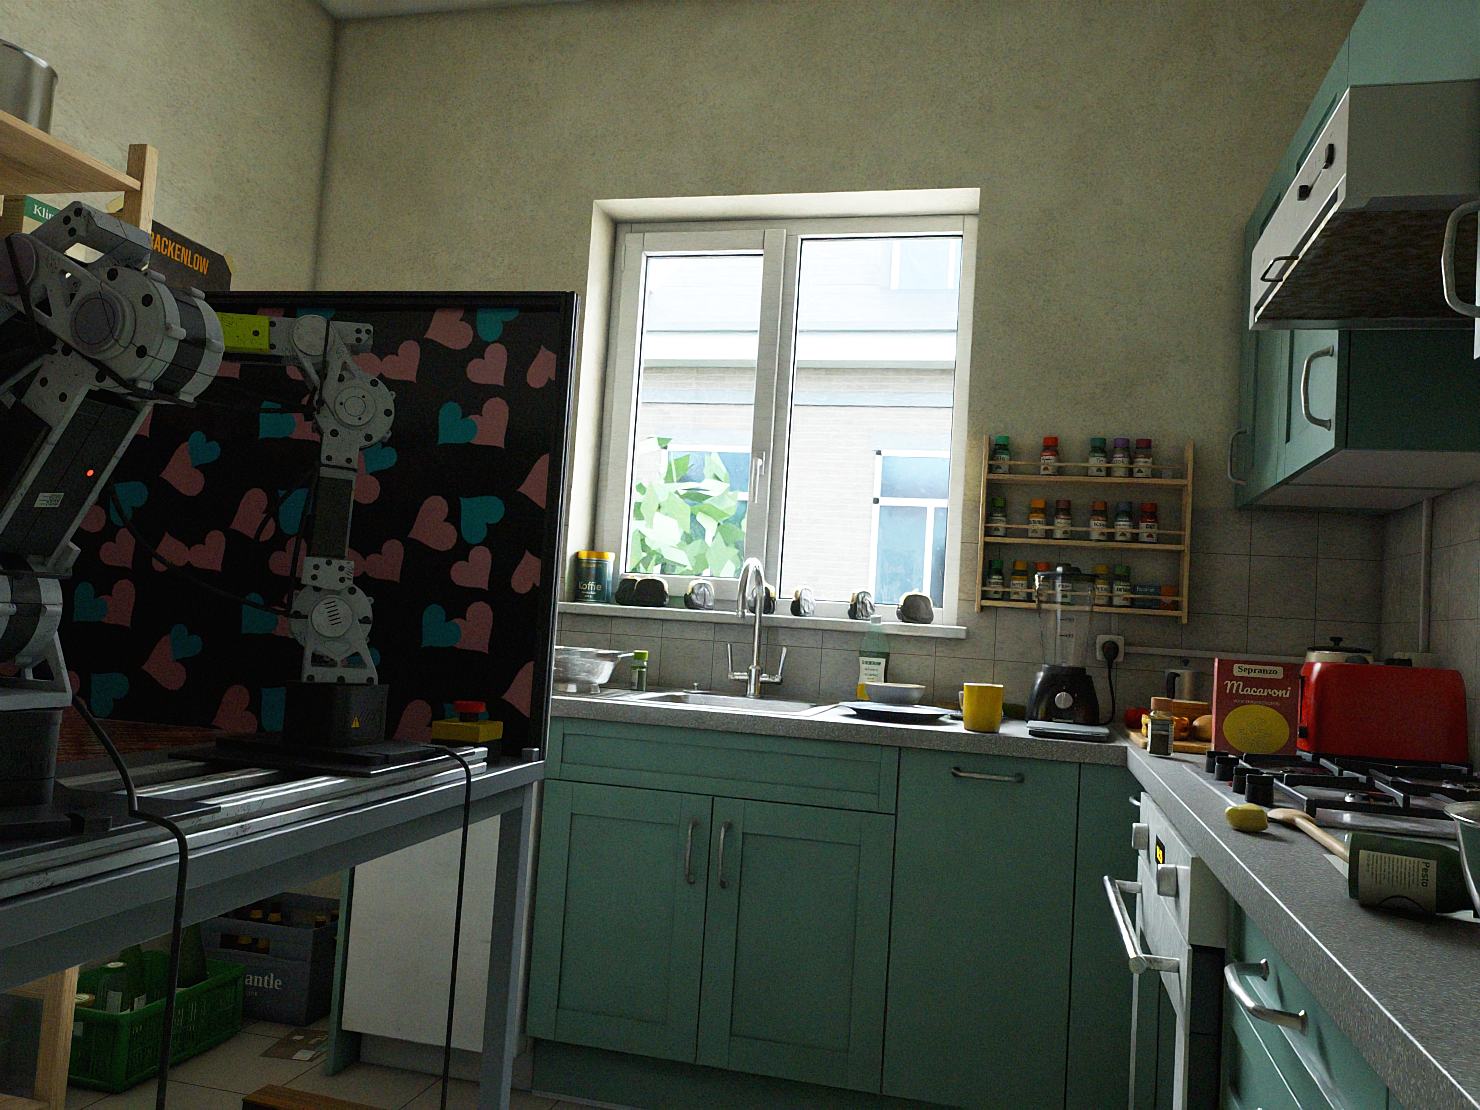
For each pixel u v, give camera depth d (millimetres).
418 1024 2566
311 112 3417
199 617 1674
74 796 828
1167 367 2852
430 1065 2652
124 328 750
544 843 2542
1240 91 2859
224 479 1682
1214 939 1330
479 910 2551
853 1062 2345
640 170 3237
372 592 1618
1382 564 2692
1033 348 2935
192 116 2946
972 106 3020
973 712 2332
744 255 3353
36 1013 2509
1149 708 2795
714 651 3072
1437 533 2340
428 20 3441
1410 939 804
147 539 1703
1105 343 2892
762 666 3037
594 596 3215
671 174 3214
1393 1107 734
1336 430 1891
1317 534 2733
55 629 829
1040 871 2284
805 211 3249
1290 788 1434
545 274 3285
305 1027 2890
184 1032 2634
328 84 3491
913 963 2330
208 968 2849
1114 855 2252
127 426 817
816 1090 2422
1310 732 2024
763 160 3150
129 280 760
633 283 3393
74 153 2083
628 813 2501
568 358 1559
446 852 2581
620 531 3345
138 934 826
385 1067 2673
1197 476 2815
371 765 1138
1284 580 2743
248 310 1694
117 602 1706
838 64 3119
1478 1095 518
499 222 3333
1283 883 973
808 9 3151
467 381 1610
